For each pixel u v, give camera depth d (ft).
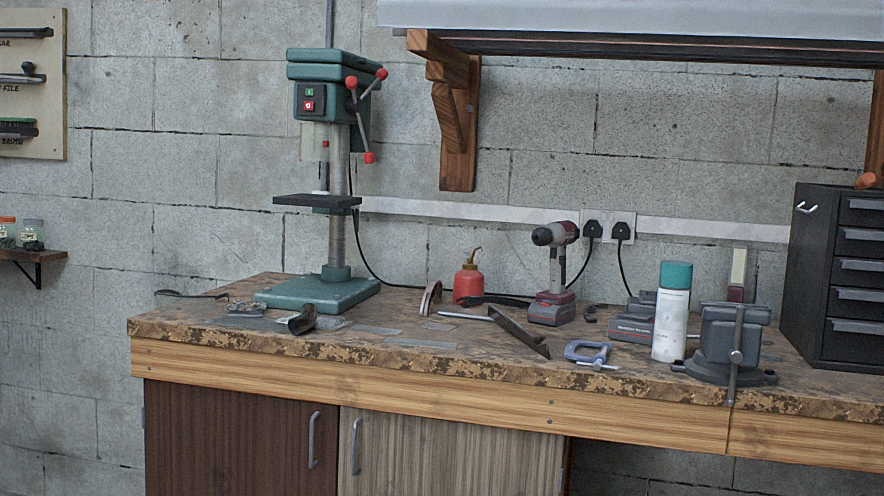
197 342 5.340
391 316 5.967
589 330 5.840
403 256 7.329
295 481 5.415
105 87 7.837
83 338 8.295
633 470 7.083
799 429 4.524
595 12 5.058
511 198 7.024
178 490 5.653
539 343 5.380
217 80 7.540
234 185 7.640
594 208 6.834
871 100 6.227
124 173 7.910
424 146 7.145
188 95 7.633
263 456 5.448
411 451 5.180
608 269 6.900
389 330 5.502
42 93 7.942
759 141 6.471
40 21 7.840
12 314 8.476
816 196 5.307
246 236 7.680
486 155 7.024
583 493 7.219
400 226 7.297
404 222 7.283
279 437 5.398
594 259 6.917
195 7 7.494
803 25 4.781
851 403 4.400
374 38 7.124
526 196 6.990
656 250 6.782
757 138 6.472
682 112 6.586
